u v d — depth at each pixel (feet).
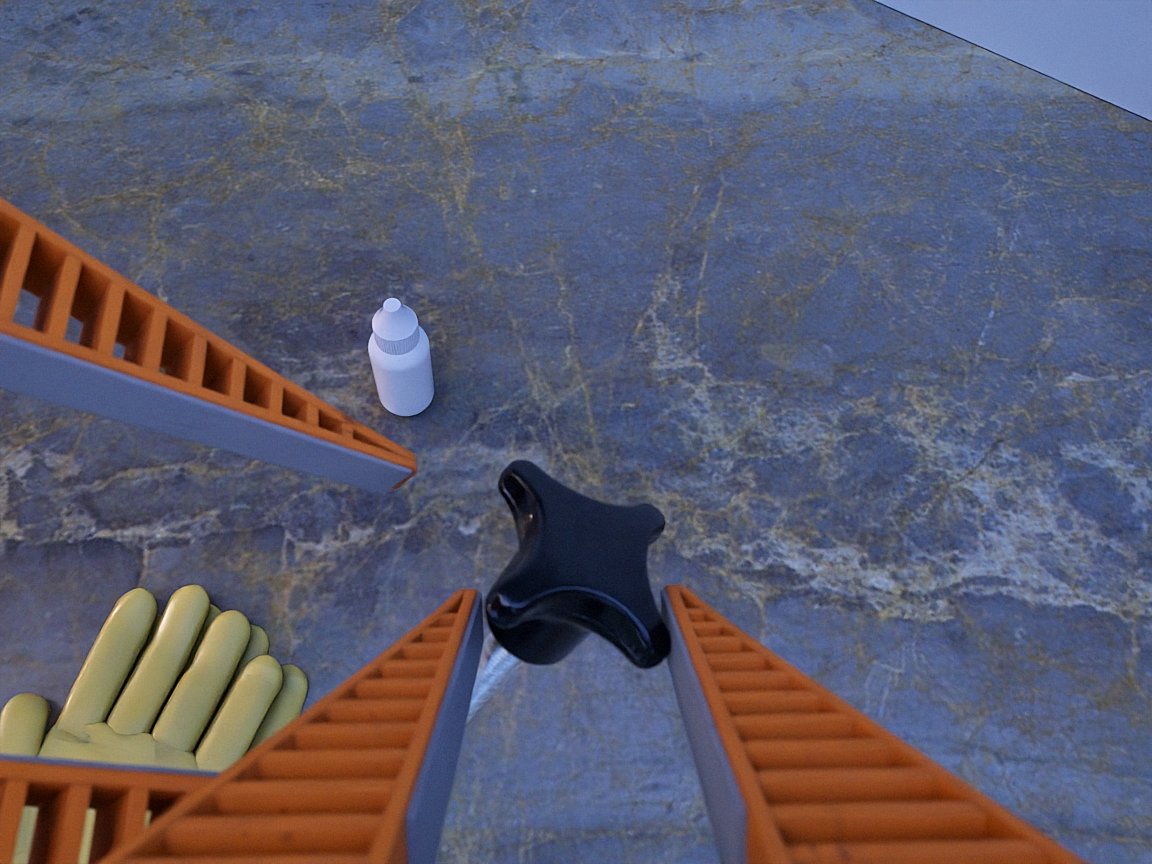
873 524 1.764
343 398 1.822
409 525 1.703
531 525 0.614
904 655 1.645
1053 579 1.733
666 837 1.477
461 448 1.786
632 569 0.611
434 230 2.038
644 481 1.777
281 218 2.027
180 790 0.479
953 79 2.384
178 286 1.924
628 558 0.615
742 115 2.272
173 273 1.939
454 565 1.672
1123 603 1.719
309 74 2.245
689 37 2.397
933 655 1.648
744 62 2.364
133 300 0.603
